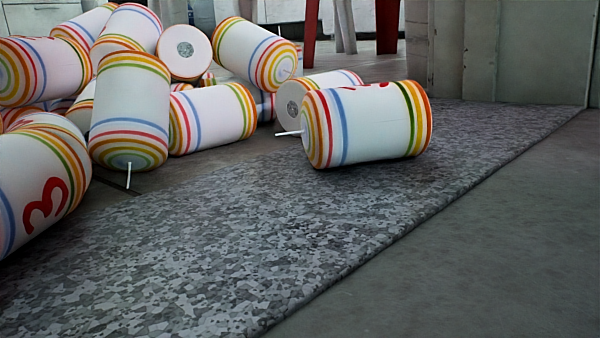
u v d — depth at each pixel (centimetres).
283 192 25.1
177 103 33.3
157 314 14.9
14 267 18.9
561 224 19.6
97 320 14.9
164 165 33.3
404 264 17.4
